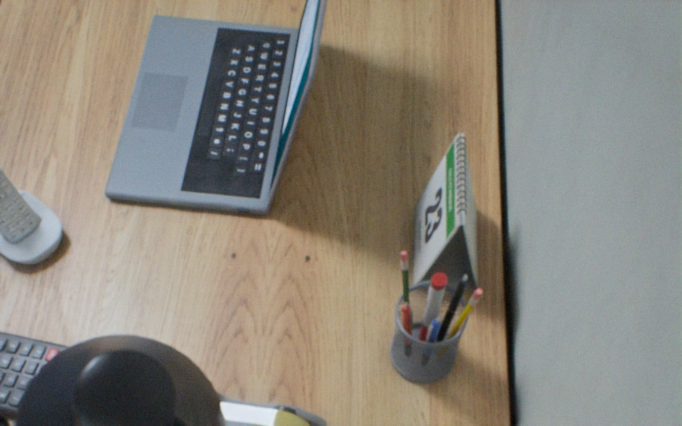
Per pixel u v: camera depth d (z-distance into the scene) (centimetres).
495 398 84.9
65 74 105.5
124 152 98.0
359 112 102.3
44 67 106.1
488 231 94.2
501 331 88.4
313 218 95.4
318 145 100.2
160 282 91.9
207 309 90.2
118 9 110.4
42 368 45.2
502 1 111.6
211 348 88.1
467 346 87.6
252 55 104.5
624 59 57.0
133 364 36.9
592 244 61.7
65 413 40.5
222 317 89.8
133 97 101.7
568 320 67.4
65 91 104.3
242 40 105.6
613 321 55.7
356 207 96.0
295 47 103.2
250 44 105.1
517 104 95.7
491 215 95.1
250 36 105.9
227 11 110.1
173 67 103.8
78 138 101.1
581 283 64.1
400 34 107.8
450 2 110.0
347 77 104.8
